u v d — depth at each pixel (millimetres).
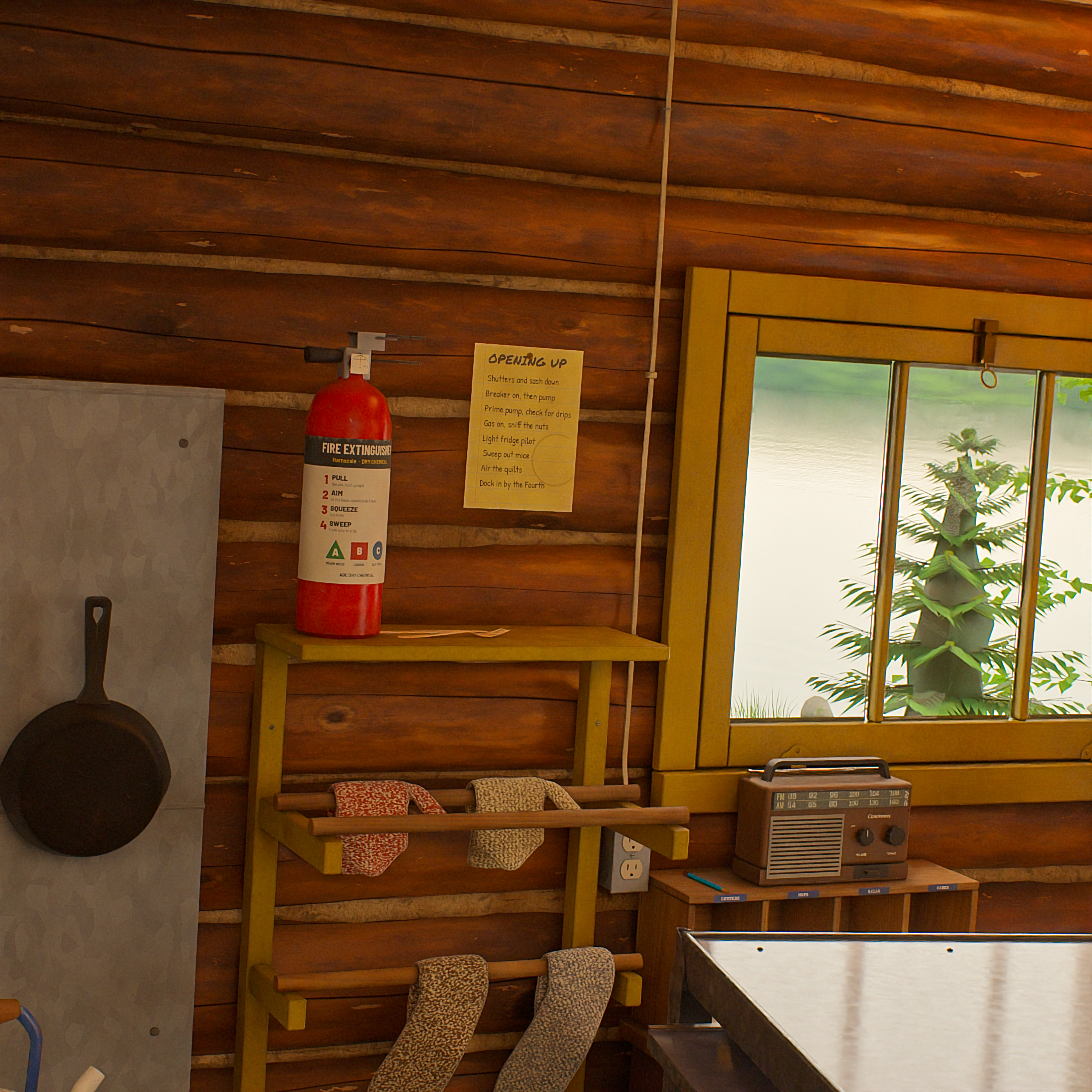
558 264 3016
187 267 2826
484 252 2963
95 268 2768
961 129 3232
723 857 3195
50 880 2743
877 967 2388
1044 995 2318
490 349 2953
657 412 3131
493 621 3013
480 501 2970
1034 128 3293
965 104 3260
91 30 2708
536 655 2807
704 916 3168
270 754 2844
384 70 2863
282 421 2879
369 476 2740
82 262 2771
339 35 2848
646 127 3024
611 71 3003
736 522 3111
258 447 2848
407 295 2928
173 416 2747
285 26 2823
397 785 2812
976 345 3244
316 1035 2985
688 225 3072
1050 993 2327
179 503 2761
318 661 2954
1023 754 3358
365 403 2735
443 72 2895
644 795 3151
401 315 2909
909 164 3206
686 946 2433
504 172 2993
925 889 3153
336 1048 3029
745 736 3154
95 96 2734
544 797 2888
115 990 2792
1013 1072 2051
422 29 2913
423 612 2968
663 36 3061
